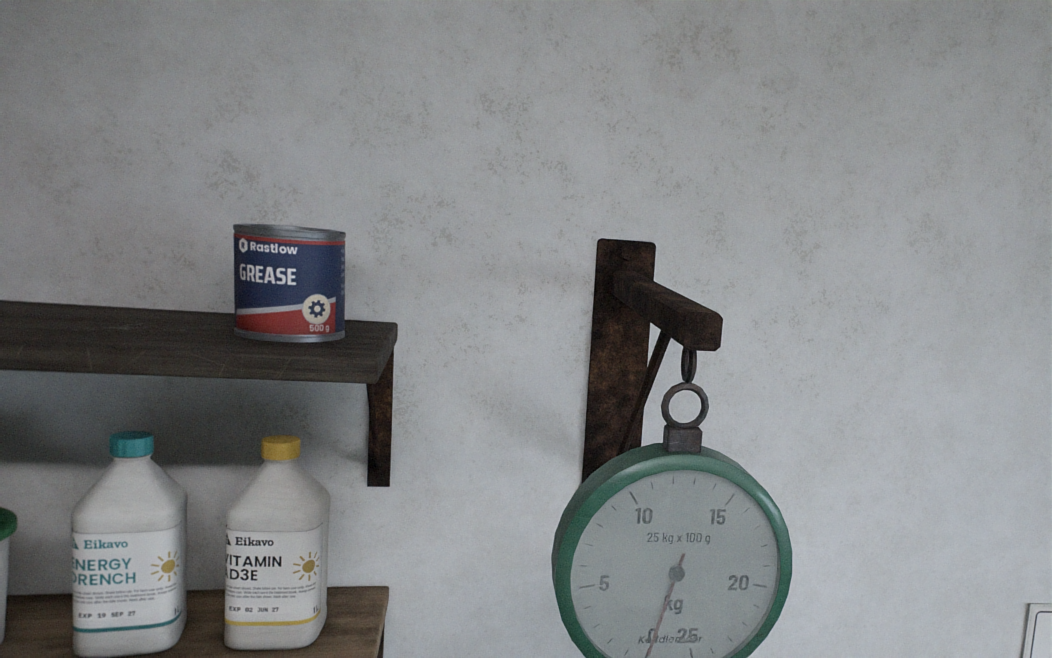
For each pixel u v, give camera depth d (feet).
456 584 3.777
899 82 3.738
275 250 2.860
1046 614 4.327
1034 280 4.018
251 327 2.914
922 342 3.973
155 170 3.288
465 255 3.537
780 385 3.886
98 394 3.390
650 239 3.662
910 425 4.037
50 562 3.468
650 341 3.741
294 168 3.368
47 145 3.217
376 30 3.335
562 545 2.517
